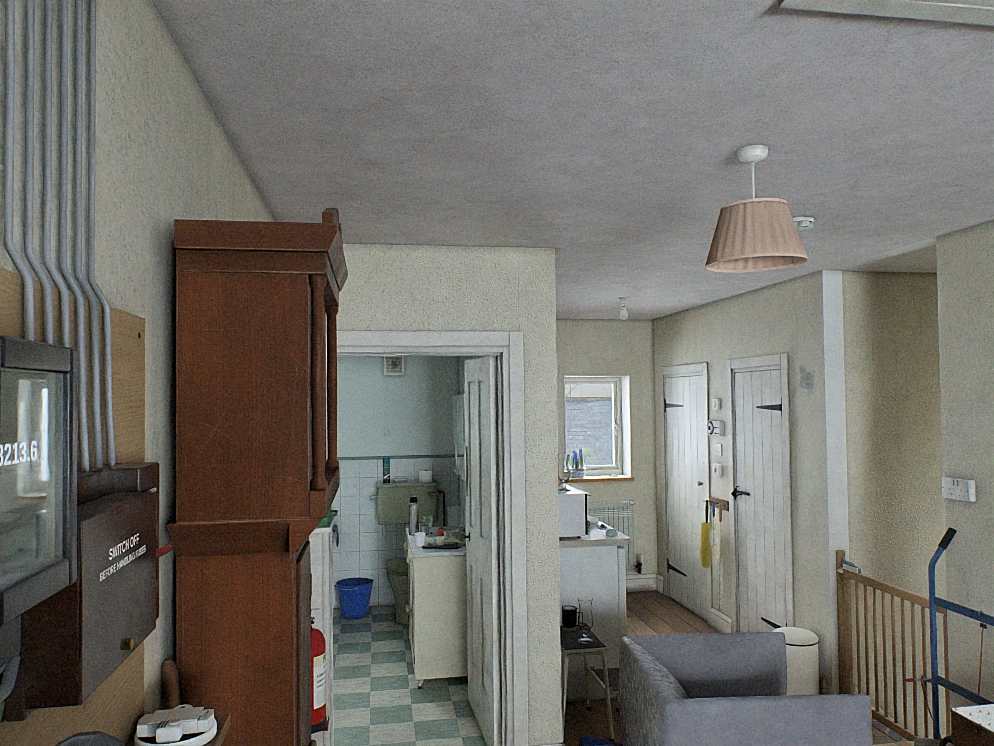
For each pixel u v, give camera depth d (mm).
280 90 1656
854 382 4169
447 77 1600
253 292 1305
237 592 1347
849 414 4158
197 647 1333
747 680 2945
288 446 1307
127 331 1082
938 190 2537
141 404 1144
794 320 4406
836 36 1437
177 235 1273
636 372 6607
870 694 4127
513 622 3340
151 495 923
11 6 765
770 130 1943
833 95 1721
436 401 6303
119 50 1115
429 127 1892
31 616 696
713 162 2203
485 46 1461
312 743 1431
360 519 6168
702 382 5656
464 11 1328
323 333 1337
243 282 1303
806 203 2688
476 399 3869
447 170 2250
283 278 1314
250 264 1301
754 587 4899
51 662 698
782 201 2020
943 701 4201
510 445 3364
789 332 4460
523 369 3386
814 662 4065
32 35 810
